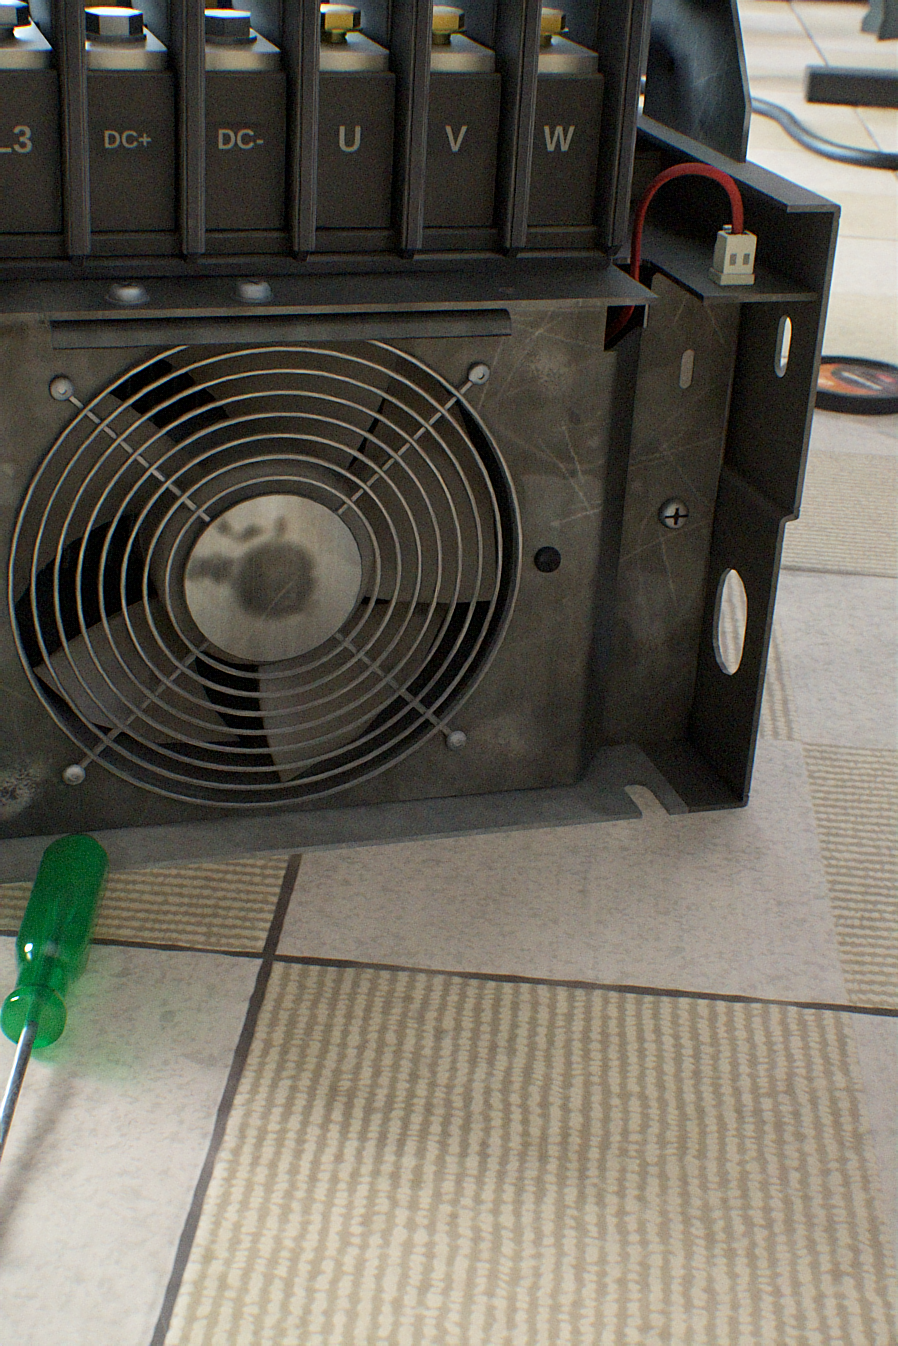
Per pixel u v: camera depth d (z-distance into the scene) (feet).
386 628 2.013
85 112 1.624
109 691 1.912
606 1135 1.532
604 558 1.947
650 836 1.952
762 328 1.915
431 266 1.787
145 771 1.917
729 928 1.809
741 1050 1.641
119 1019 1.634
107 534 1.756
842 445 3.078
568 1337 1.337
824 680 2.300
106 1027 1.623
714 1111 1.566
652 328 1.910
